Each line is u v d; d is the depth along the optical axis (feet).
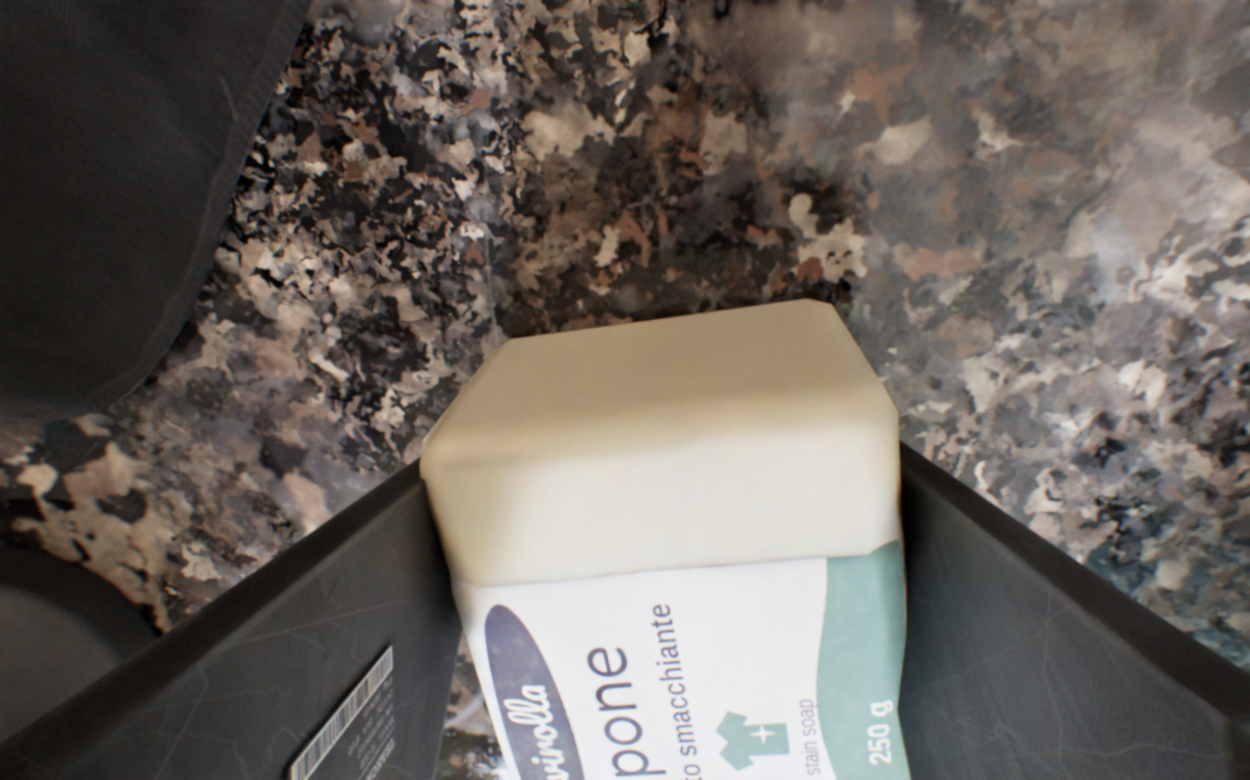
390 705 0.241
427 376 0.407
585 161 0.355
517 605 0.289
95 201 0.377
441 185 0.365
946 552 0.244
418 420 0.418
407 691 0.259
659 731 0.310
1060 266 0.358
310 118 0.357
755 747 0.309
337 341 0.402
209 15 0.326
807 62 0.331
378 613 0.233
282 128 0.360
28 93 0.353
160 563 0.472
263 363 0.411
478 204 0.367
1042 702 0.183
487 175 0.361
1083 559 0.421
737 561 0.275
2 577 0.443
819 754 0.308
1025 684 0.191
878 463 0.257
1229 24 0.317
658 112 0.344
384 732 0.236
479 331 0.394
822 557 0.271
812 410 0.253
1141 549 0.416
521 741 0.318
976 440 0.397
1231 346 0.368
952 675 0.240
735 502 0.265
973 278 0.363
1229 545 0.411
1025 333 0.372
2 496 0.458
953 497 0.248
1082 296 0.363
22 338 0.401
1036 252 0.356
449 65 0.343
